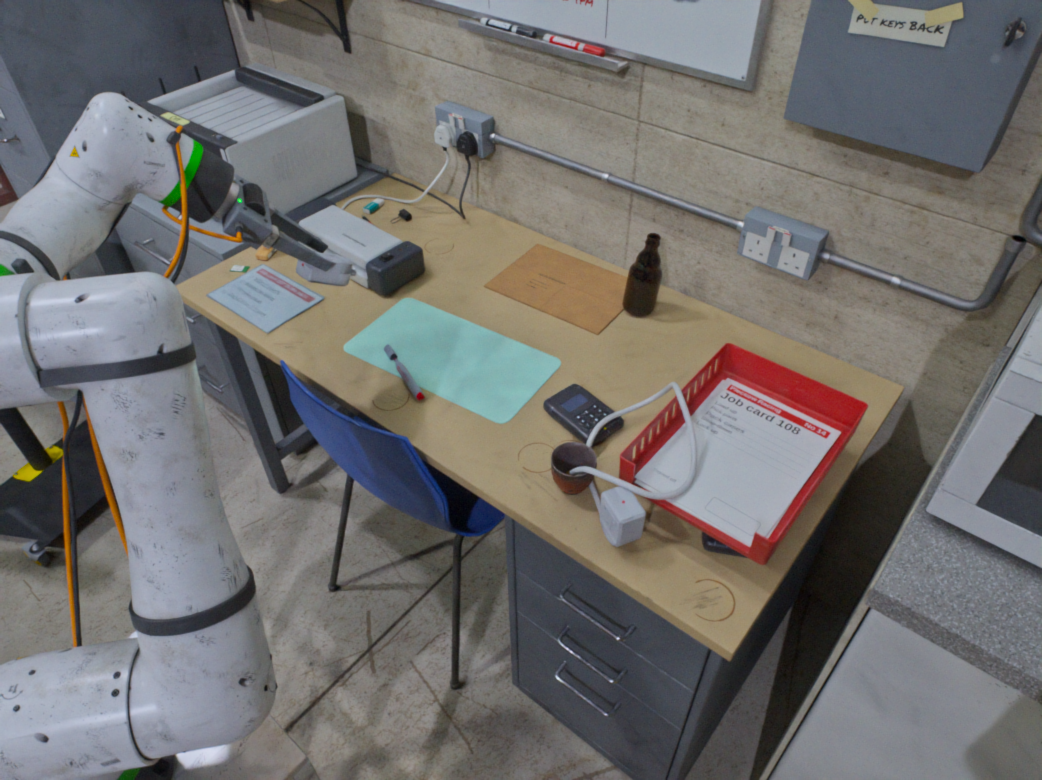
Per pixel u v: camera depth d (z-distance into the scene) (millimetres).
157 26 2023
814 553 1683
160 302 701
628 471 1130
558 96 1573
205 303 1626
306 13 1934
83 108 1968
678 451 1205
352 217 1736
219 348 1806
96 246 1021
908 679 1004
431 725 1698
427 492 1340
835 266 1380
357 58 1907
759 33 1219
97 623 1890
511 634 1567
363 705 1732
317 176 1909
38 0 1787
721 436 1228
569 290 1641
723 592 1101
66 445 888
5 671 787
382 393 1415
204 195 1068
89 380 685
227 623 774
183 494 738
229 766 953
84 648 818
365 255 1621
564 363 1472
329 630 1870
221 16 2147
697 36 1287
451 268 1714
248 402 1918
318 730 1692
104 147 983
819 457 1193
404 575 1983
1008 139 1093
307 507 2149
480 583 1963
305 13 1937
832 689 1124
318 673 1789
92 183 1003
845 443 1177
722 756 1643
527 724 1697
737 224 1434
